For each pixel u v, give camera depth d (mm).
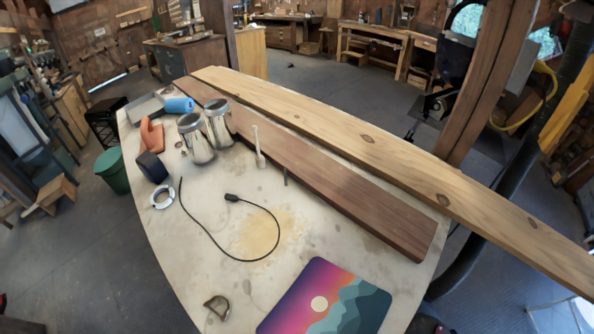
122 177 1266
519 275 660
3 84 551
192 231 313
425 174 378
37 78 1012
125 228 1100
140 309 703
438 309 694
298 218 338
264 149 452
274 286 247
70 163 1384
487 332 492
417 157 420
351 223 326
